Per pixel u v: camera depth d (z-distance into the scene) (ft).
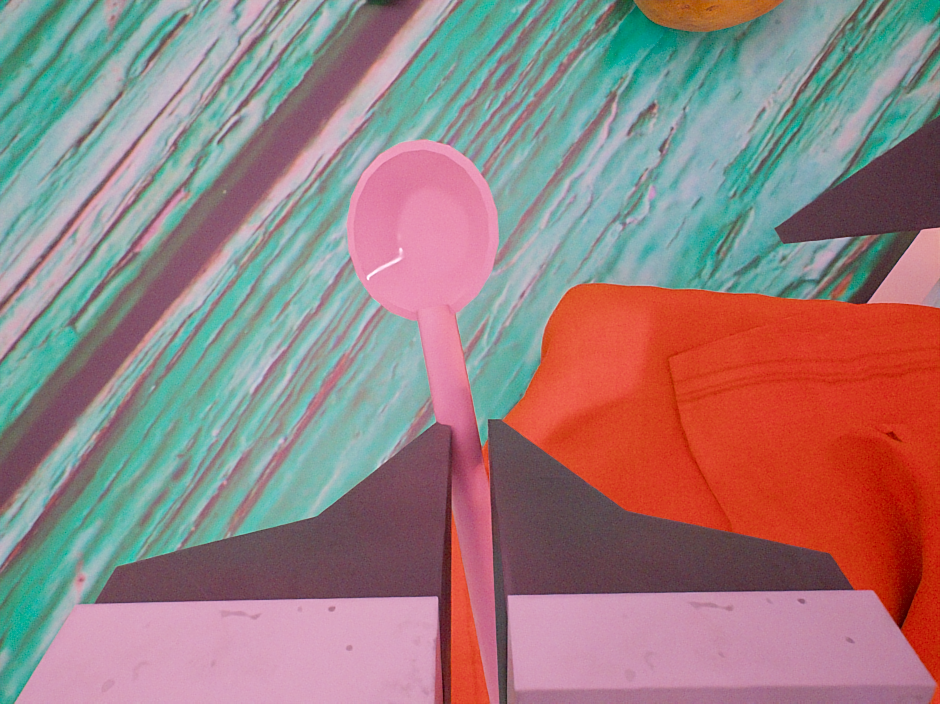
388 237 0.464
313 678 0.217
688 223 1.034
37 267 1.057
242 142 1.069
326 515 0.312
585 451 0.982
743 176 1.039
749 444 0.954
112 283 1.051
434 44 1.077
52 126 1.082
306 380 1.025
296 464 1.012
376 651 0.225
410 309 0.449
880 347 0.930
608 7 1.075
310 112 1.071
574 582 0.260
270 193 1.059
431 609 0.240
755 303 0.970
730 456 0.952
